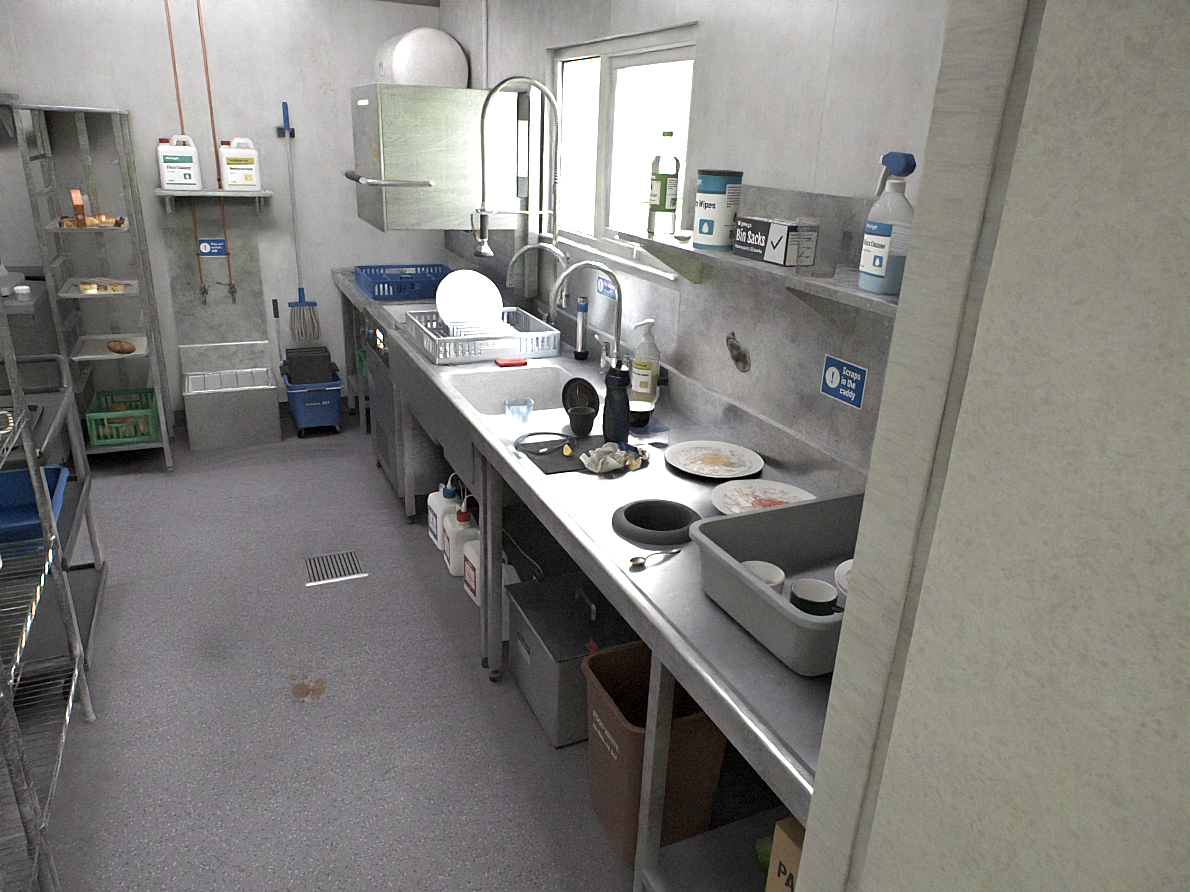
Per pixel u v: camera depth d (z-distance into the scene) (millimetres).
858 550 793
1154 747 504
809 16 1936
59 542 2365
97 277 4202
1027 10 572
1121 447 499
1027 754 586
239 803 2206
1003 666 595
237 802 2209
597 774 2149
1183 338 460
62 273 4131
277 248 4750
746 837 1847
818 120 1946
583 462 2151
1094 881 552
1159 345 472
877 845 740
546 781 2331
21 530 2347
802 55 1973
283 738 2445
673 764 1967
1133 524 498
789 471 2161
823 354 2022
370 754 2399
